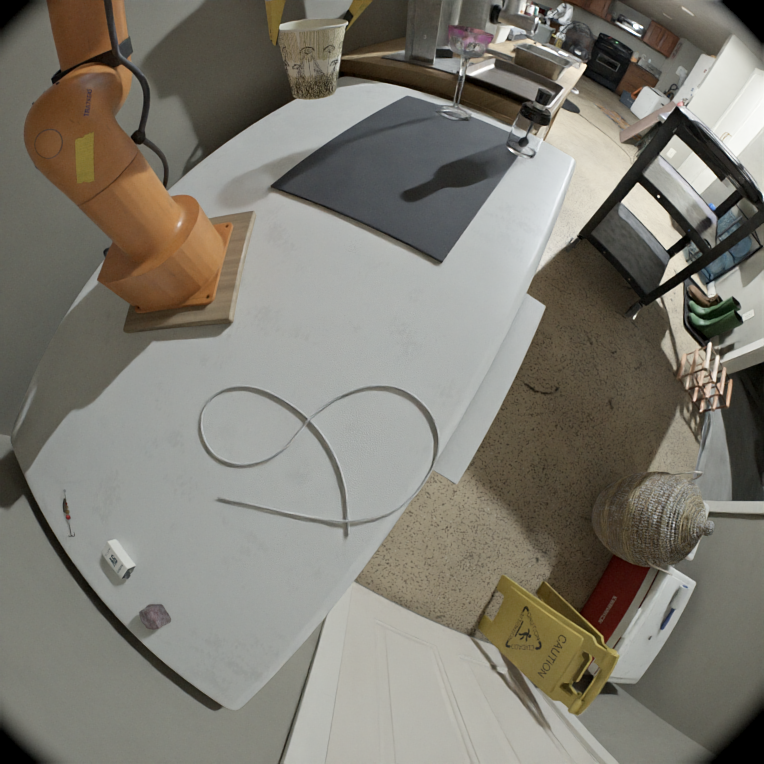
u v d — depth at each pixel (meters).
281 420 0.287
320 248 0.339
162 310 0.307
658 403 1.169
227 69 0.346
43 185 0.210
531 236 0.351
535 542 1.020
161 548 0.247
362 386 0.296
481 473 1.100
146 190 0.185
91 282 0.337
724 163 0.354
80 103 0.076
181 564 0.244
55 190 0.238
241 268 0.324
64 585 0.216
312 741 0.216
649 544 0.631
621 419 1.150
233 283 0.314
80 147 0.101
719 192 0.942
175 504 0.261
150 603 0.226
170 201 0.226
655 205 1.626
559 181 0.392
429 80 0.473
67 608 0.187
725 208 0.672
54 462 0.263
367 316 0.316
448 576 0.994
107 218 0.172
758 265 0.805
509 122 0.504
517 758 0.229
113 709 0.101
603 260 1.392
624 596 0.748
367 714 0.335
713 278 1.330
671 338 1.274
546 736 0.309
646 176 0.743
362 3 0.146
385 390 0.295
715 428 1.122
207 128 0.431
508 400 1.175
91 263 0.395
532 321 0.337
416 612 0.953
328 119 0.426
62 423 0.278
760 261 0.780
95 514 0.250
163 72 0.250
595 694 0.324
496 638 0.788
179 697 0.193
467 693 0.497
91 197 0.144
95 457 0.269
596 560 0.980
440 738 0.301
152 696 0.165
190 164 0.465
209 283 0.309
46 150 0.080
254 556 0.251
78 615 0.194
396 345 0.307
